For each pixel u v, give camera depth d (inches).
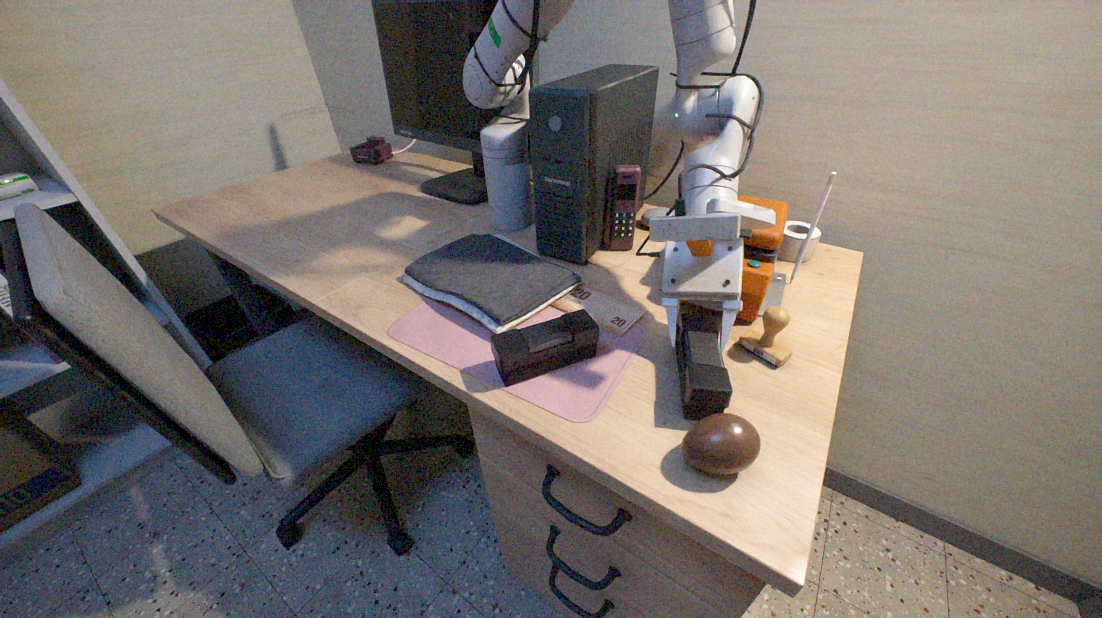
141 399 22.48
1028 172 25.38
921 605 37.18
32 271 19.33
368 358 38.97
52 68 41.57
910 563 39.90
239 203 41.44
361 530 43.86
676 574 20.40
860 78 27.52
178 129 50.83
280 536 41.99
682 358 19.82
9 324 43.95
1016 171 25.64
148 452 48.30
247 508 46.14
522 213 34.03
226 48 52.04
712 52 19.12
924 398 35.73
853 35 26.66
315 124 63.55
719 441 15.58
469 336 23.98
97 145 45.77
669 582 21.27
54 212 43.96
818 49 27.97
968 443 35.58
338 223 36.99
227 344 52.08
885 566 39.75
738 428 15.73
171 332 53.68
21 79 40.27
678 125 21.87
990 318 30.20
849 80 27.89
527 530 29.84
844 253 30.35
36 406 47.67
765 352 21.45
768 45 29.38
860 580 38.87
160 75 48.02
